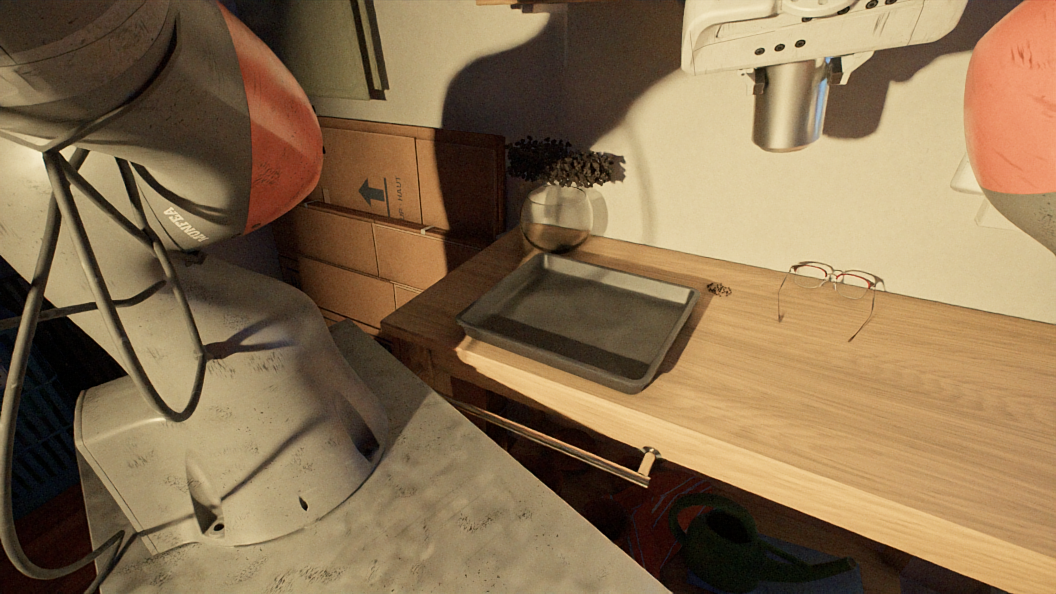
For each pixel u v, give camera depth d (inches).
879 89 27.75
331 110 51.00
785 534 42.51
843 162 30.35
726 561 36.63
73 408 58.45
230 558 18.26
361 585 17.25
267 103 12.68
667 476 47.72
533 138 40.55
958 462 20.48
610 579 17.16
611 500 41.52
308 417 18.74
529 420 60.10
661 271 35.68
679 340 28.41
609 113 36.28
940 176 28.28
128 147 10.05
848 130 29.42
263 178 13.85
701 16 14.49
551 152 37.57
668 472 48.16
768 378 25.35
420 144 44.48
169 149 10.71
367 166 49.01
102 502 20.55
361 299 53.91
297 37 44.11
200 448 17.31
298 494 18.83
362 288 53.15
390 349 54.45
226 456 17.49
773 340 28.13
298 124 14.32
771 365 26.23
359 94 43.48
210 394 16.36
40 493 56.00
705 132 33.55
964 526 18.04
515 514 19.46
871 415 22.91
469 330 28.55
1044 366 25.48
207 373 16.03
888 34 14.59
